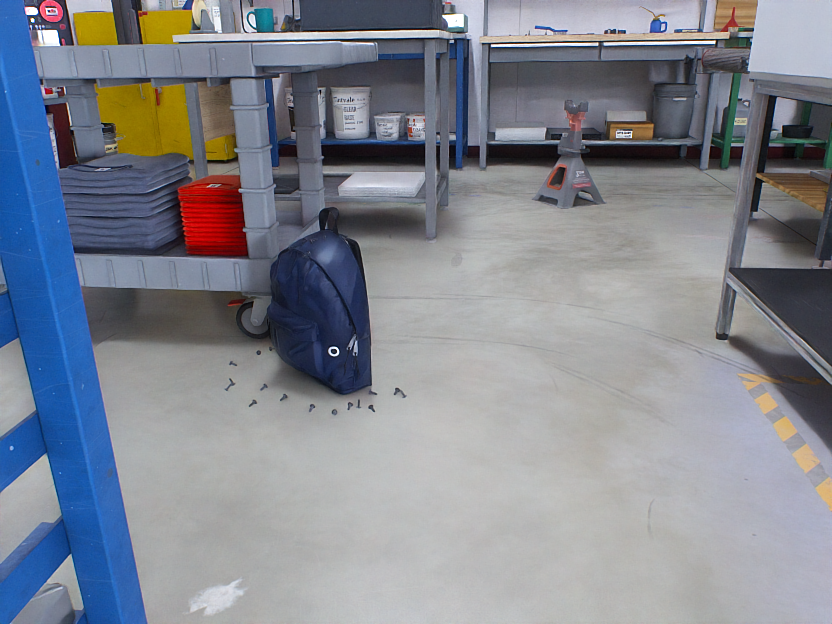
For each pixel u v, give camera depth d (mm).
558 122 5414
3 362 1987
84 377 375
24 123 322
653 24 4920
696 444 1527
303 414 1678
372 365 1932
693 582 1136
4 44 307
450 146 5588
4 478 352
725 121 4922
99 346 2085
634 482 1398
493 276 2667
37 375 365
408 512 1318
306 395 1770
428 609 1089
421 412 1679
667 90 4815
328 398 1753
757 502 1331
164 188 2209
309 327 1693
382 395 1764
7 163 323
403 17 2823
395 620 1069
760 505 1322
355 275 1706
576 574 1157
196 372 1907
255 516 1313
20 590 367
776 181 3135
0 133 318
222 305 2406
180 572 1175
